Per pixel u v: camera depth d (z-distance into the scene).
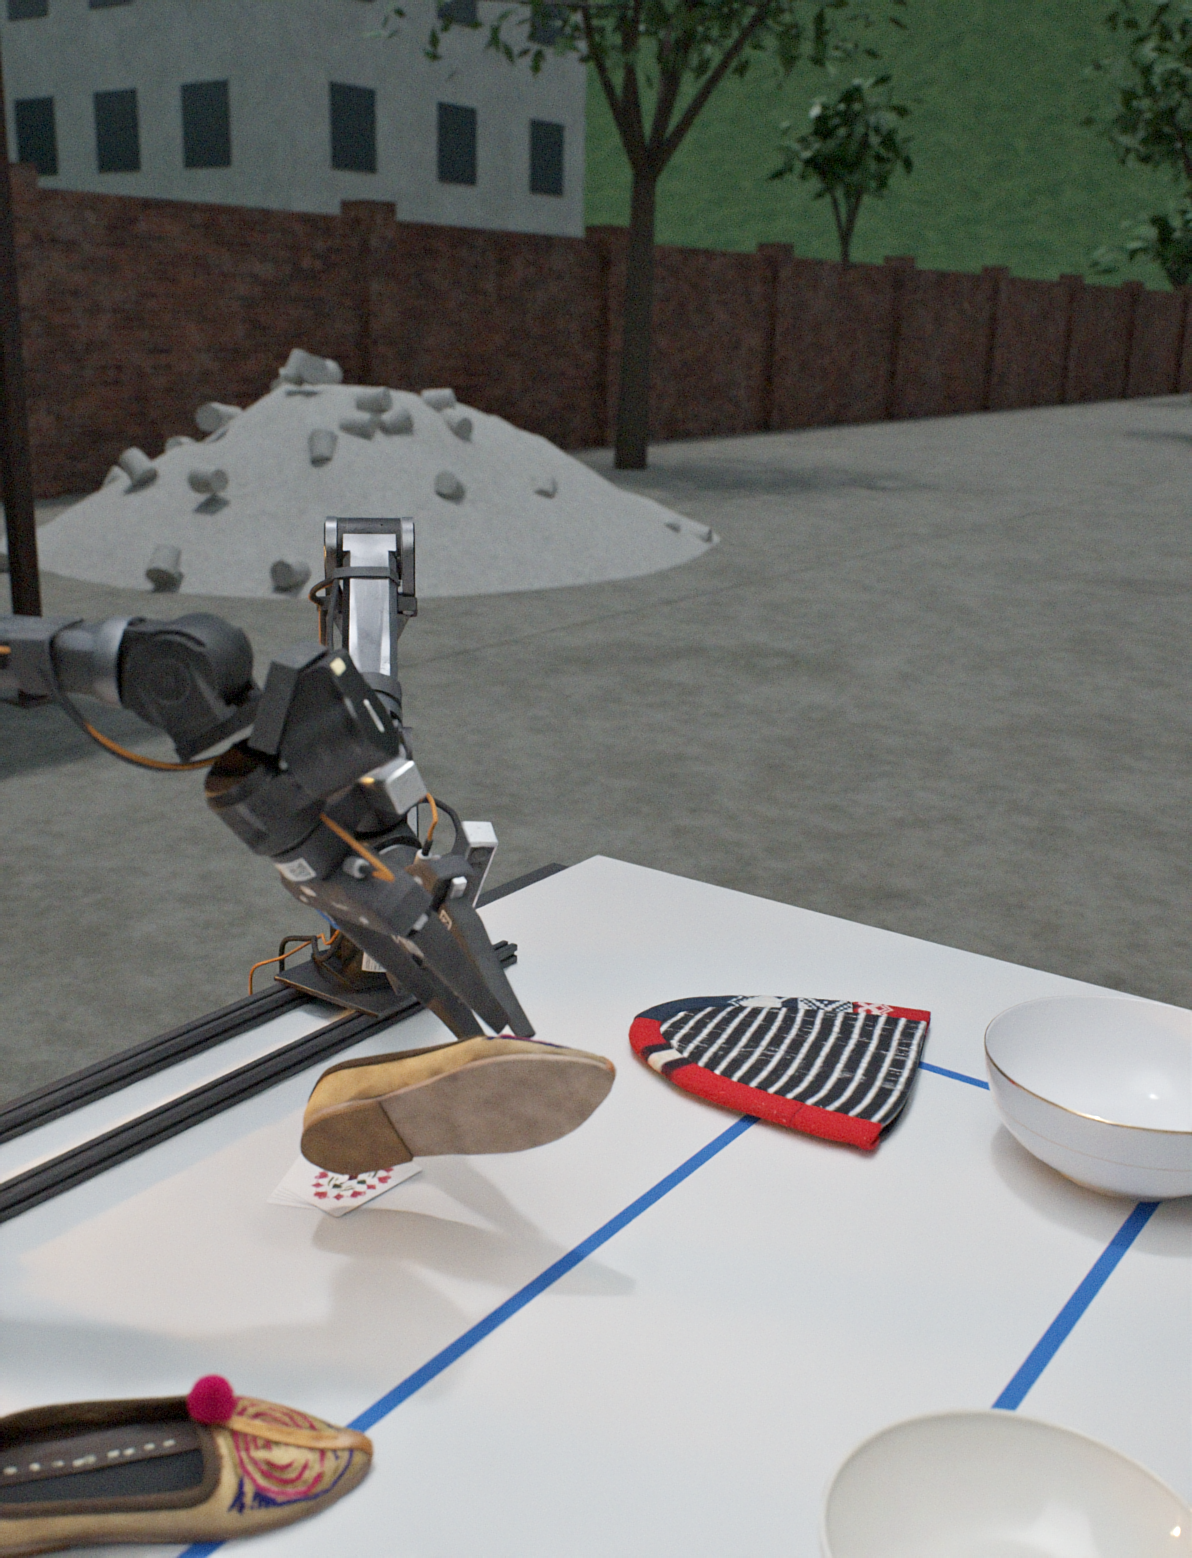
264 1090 1.317
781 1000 1.469
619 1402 0.949
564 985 1.537
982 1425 0.864
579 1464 0.897
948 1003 1.517
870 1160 1.229
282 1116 1.275
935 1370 0.984
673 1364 0.984
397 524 1.451
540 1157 1.222
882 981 1.564
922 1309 1.045
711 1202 1.166
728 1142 1.251
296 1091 1.316
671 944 1.644
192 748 0.916
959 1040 1.439
